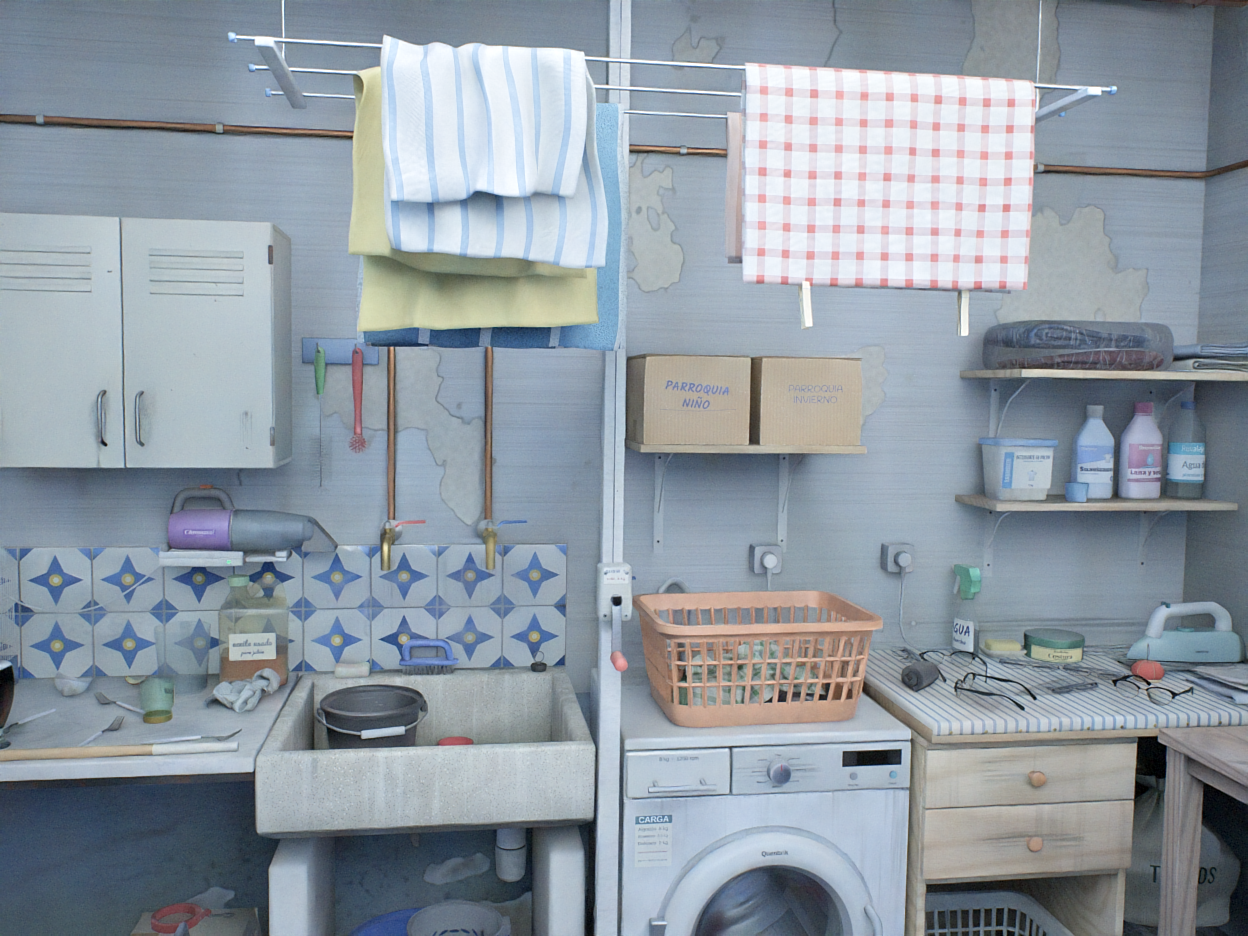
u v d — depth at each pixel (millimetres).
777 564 2699
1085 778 2256
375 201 1495
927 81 1485
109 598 2504
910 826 2275
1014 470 2643
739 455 2712
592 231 1458
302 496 2562
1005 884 2776
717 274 2670
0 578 2441
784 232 1470
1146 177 2818
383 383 2569
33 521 2478
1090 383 2838
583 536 2669
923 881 2240
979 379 2791
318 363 2485
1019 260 1519
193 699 2357
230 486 2537
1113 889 2321
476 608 2631
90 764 1959
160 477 2512
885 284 1495
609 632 2064
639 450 2377
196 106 2464
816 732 2194
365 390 2564
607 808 2089
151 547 2510
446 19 2530
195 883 2591
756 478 2723
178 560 2402
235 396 2267
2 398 2201
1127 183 2811
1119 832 2277
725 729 2203
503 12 2548
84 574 2492
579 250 1466
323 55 2496
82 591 2494
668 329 2662
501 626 2649
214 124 2448
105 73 2430
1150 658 2533
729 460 2709
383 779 2039
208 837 2588
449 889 2684
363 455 2576
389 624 2604
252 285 2256
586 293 1611
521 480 2636
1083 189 2795
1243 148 2706
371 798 2038
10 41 2397
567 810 2096
